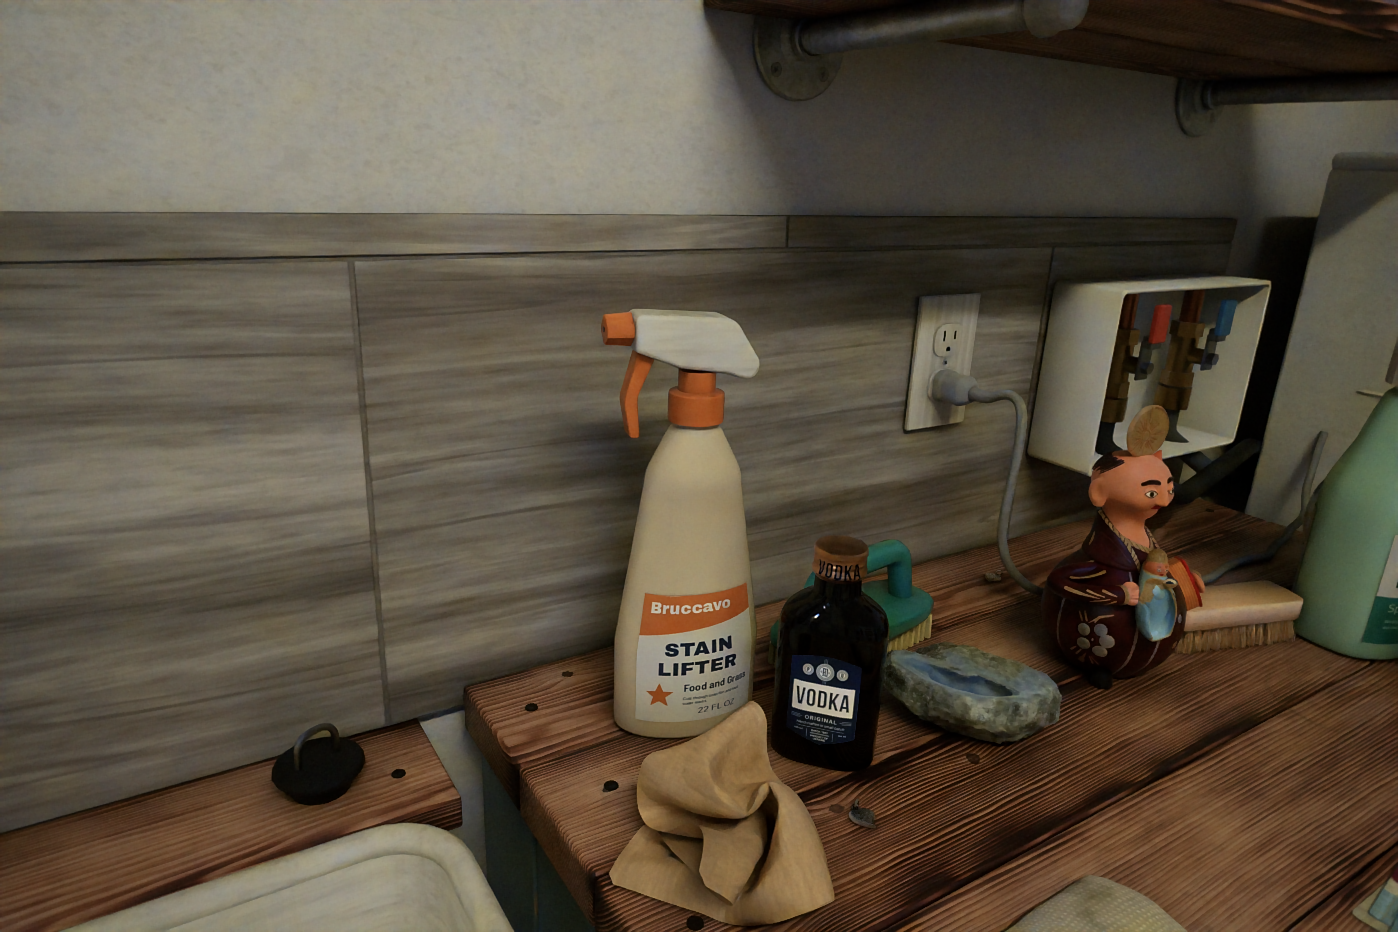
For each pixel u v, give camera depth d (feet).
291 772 1.718
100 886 1.516
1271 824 1.680
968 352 2.575
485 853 2.247
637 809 1.654
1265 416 3.753
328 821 1.685
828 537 1.726
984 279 2.554
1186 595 2.125
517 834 1.941
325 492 1.741
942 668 1.918
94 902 1.483
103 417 1.508
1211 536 3.048
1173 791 1.760
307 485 1.719
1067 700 2.057
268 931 1.569
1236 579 2.720
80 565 1.554
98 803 1.684
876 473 2.550
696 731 1.859
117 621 1.611
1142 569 2.033
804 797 1.706
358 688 1.897
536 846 1.860
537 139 1.796
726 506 1.756
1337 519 2.260
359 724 1.922
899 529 2.673
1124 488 2.034
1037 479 2.965
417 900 1.685
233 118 1.513
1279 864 1.581
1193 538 3.025
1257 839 1.640
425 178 1.705
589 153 1.862
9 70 1.344
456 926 1.596
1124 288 2.562
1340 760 1.876
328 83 1.573
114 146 1.438
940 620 2.402
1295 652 2.309
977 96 2.384
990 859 1.569
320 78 1.564
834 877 1.515
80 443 1.501
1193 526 3.131
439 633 1.962
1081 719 1.986
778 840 1.408
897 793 1.727
